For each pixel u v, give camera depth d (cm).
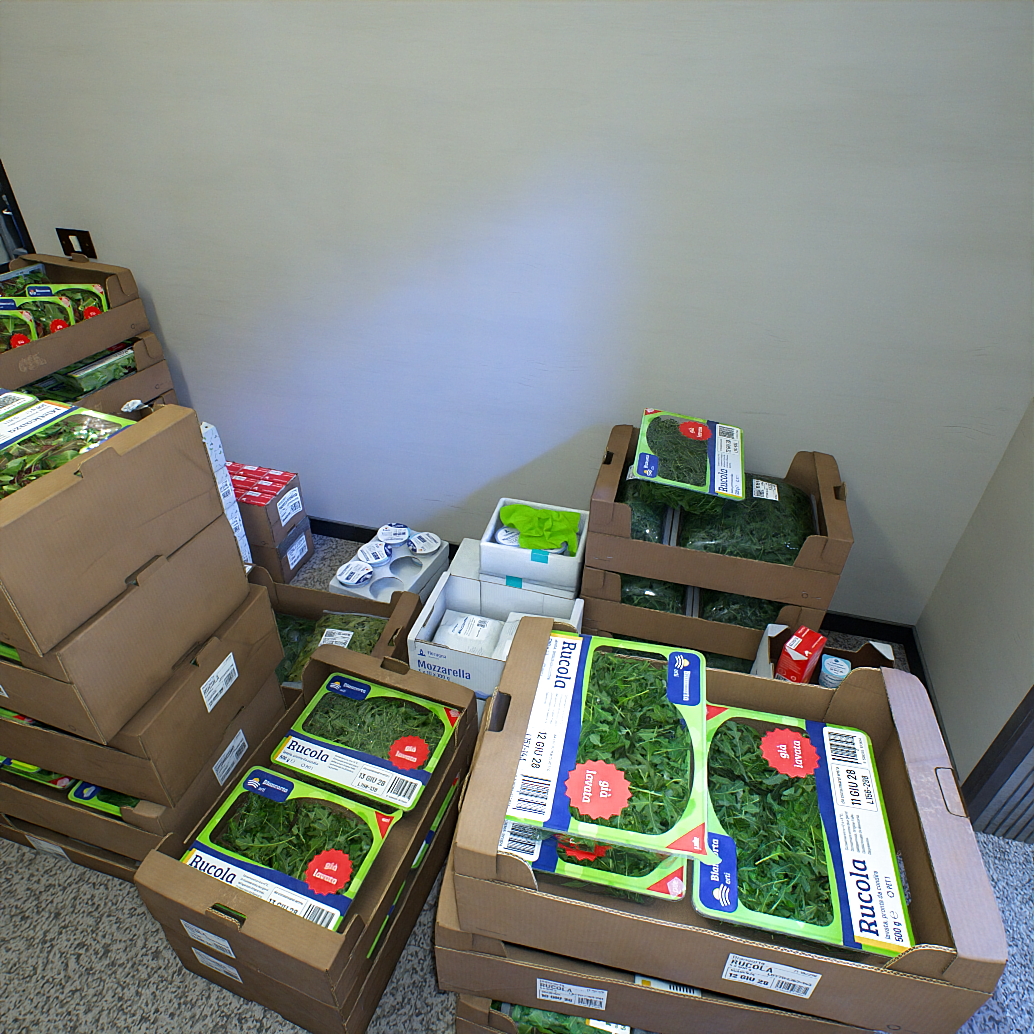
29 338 187.0
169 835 125.7
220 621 137.5
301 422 230.7
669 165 159.2
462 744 152.0
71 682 106.7
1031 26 130.4
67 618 104.6
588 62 151.8
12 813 150.1
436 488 232.0
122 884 154.7
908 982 75.3
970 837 80.6
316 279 199.0
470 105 162.7
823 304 167.8
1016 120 138.8
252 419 235.4
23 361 182.0
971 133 141.8
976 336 163.1
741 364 181.4
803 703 109.4
